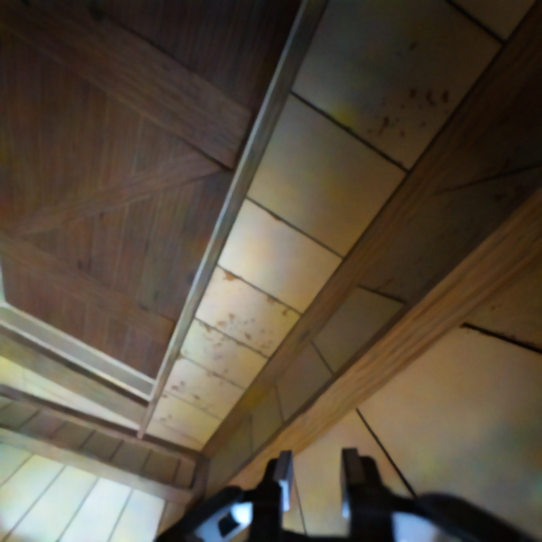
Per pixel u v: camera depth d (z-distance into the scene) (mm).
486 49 508
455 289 374
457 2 485
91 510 1115
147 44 691
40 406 1514
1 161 962
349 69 561
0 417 1416
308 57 565
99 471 1227
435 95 555
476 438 315
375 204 683
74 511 1094
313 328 891
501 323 347
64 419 1522
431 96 557
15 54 776
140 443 1500
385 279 655
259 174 702
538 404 276
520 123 473
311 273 818
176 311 1164
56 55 745
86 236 1056
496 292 365
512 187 427
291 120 628
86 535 1028
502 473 278
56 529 1019
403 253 633
